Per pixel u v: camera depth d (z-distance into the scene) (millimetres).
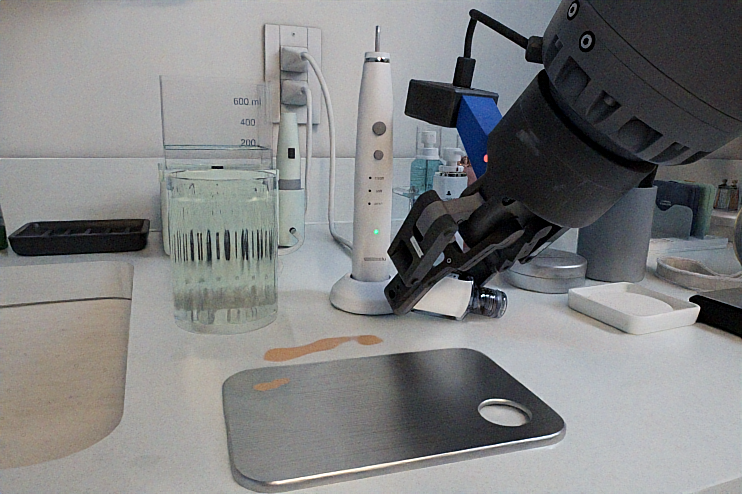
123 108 621
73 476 208
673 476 219
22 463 489
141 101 627
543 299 439
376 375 290
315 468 211
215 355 319
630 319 366
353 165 725
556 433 240
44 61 584
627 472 221
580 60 229
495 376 293
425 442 231
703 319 391
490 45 772
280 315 386
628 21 209
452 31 747
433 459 221
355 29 698
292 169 569
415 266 304
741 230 493
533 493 207
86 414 534
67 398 527
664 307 393
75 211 616
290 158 563
